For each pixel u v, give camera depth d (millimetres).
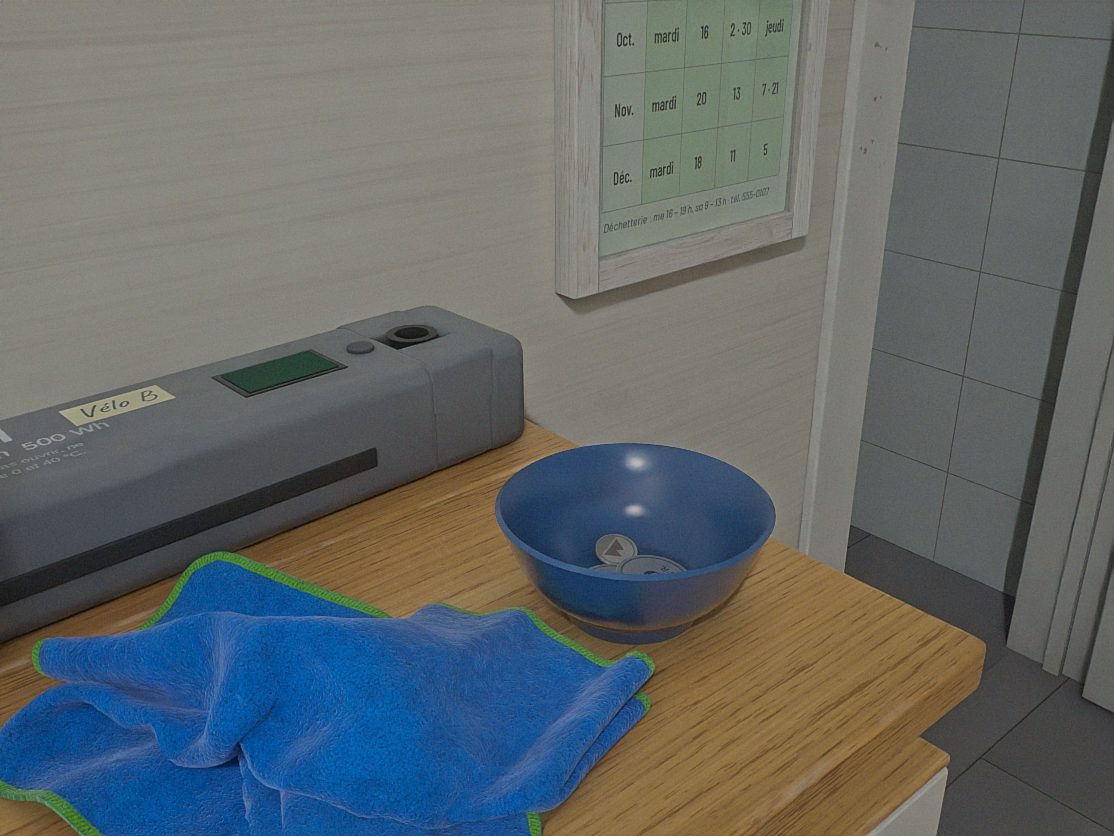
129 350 551
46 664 385
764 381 934
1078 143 1735
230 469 465
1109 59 1666
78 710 373
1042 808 1558
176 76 525
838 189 910
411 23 601
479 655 374
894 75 899
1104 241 1592
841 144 896
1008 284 1888
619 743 371
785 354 942
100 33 496
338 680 341
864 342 998
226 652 347
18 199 495
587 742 350
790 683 401
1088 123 1715
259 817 330
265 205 576
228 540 475
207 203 555
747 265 868
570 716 362
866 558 2178
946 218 1943
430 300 668
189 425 463
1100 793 1584
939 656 415
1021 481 1972
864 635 428
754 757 365
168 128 530
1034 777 1615
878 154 920
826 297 950
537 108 678
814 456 1009
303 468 491
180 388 500
